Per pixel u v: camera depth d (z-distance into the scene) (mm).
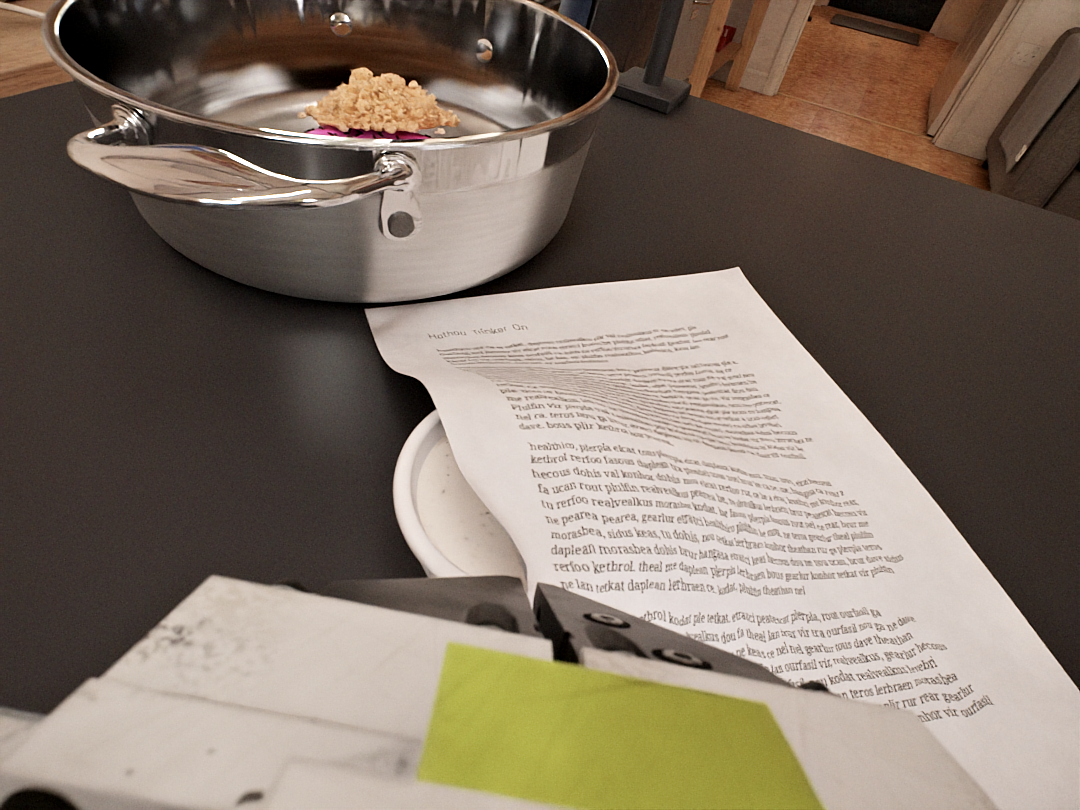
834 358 314
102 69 300
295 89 423
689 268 357
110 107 232
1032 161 2214
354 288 274
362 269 266
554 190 294
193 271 296
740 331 318
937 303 365
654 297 330
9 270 279
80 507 203
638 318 314
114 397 236
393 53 428
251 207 183
